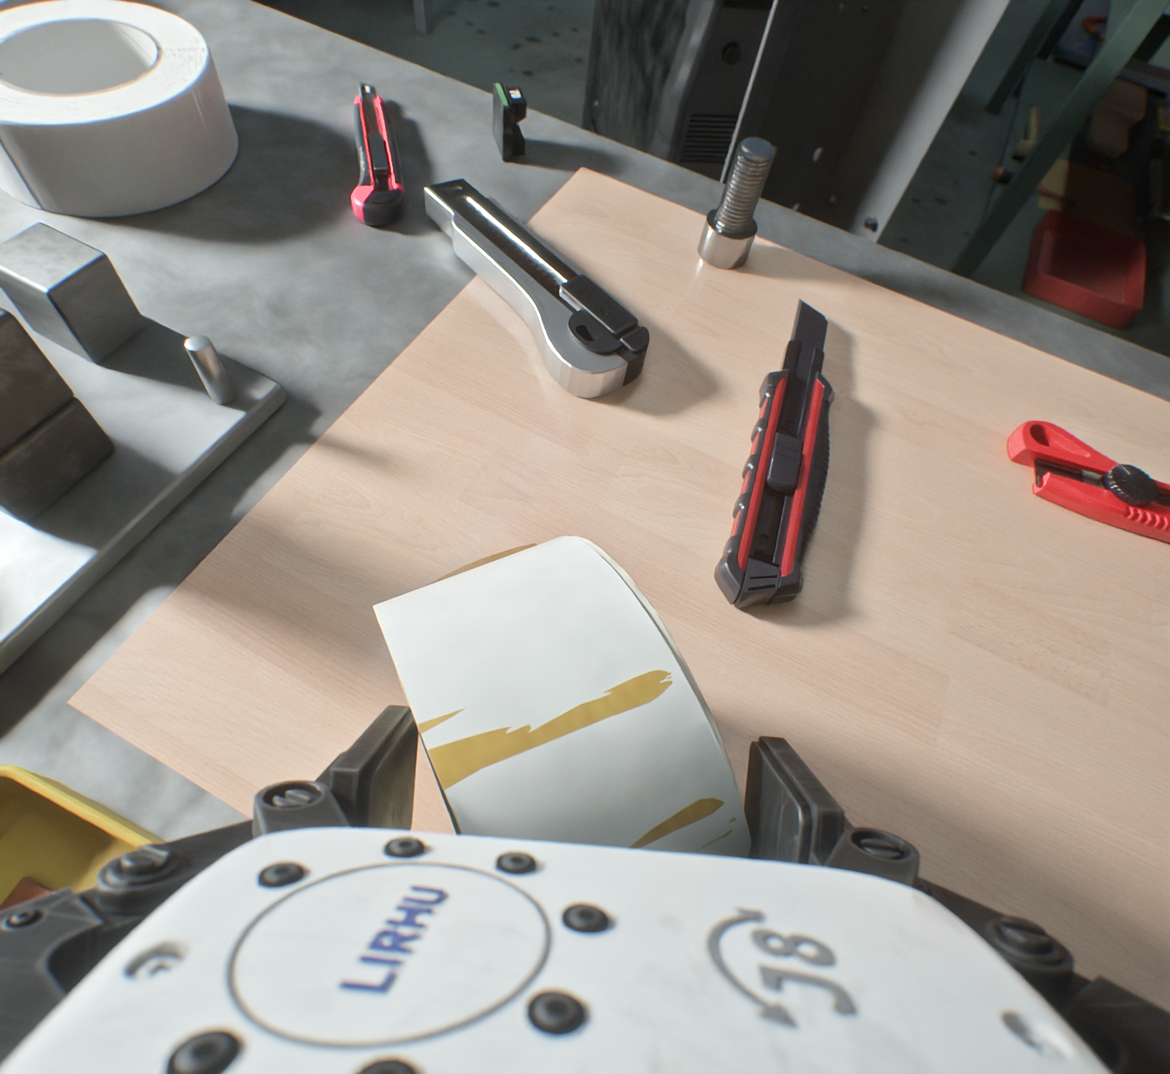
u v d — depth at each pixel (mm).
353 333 342
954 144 2315
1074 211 1831
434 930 68
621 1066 52
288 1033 54
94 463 269
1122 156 2023
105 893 94
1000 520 321
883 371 366
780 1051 55
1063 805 252
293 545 275
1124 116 2100
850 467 328
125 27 378
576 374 320
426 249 381
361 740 134
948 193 2147
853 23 815
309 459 297
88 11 381
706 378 349
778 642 275
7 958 82
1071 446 338
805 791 127
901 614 288
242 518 281
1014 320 404
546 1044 54
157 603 258
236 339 332
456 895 75
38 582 245
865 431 341
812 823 121
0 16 369
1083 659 286
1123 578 310
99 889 94
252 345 331
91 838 212
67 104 333
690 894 80
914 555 305
